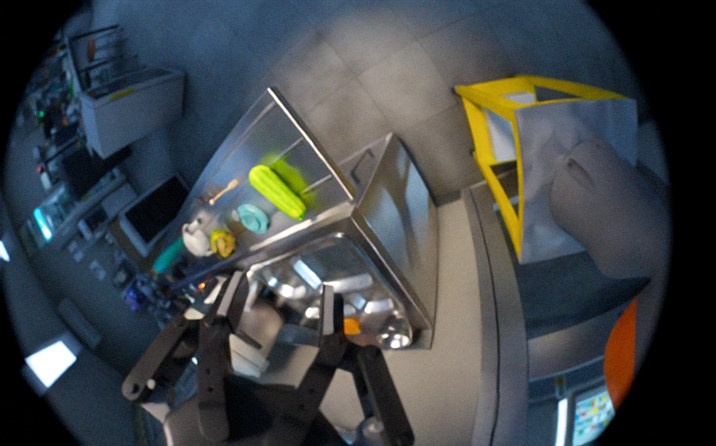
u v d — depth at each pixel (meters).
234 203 0.673
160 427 0.862
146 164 2.247
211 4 0.835
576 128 0.213
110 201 2.457
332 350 0.097
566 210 0.268
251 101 1.302
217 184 0.646
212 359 0.076
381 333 0.607
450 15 0.631
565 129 0.229
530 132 0.273
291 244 0.609
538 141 0.274
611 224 0.146
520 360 0.387
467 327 0.592
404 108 1.052
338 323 0.117
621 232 0.124
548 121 0.242
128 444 0.616
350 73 1.020
